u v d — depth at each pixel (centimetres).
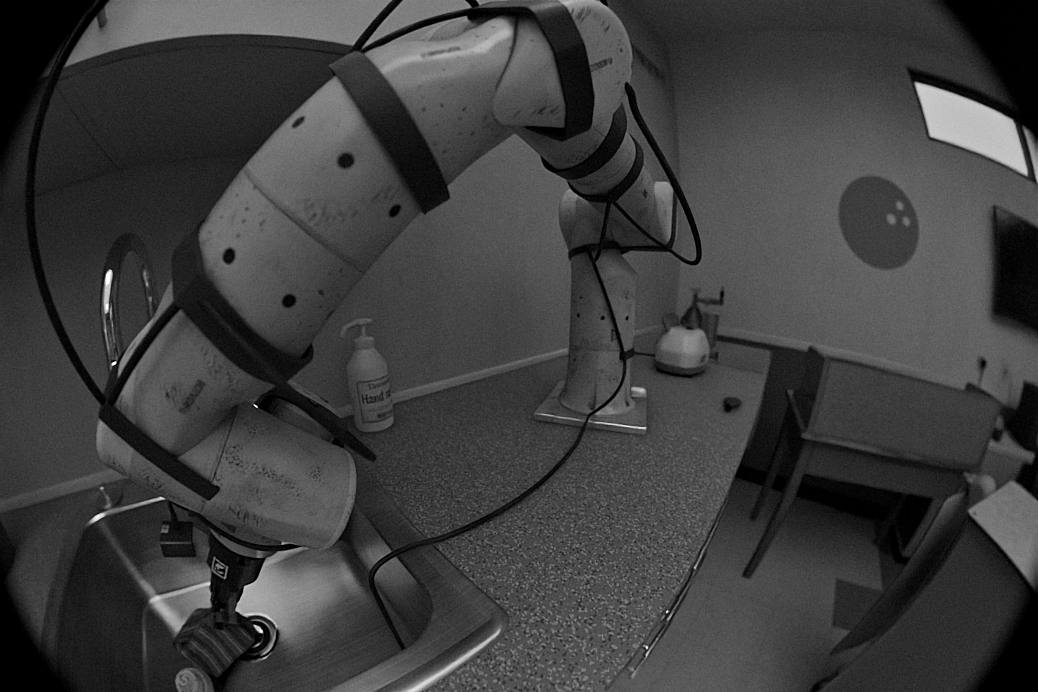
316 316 16.0
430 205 17.1
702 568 113.9
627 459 46.7
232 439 16.3
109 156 13.6
